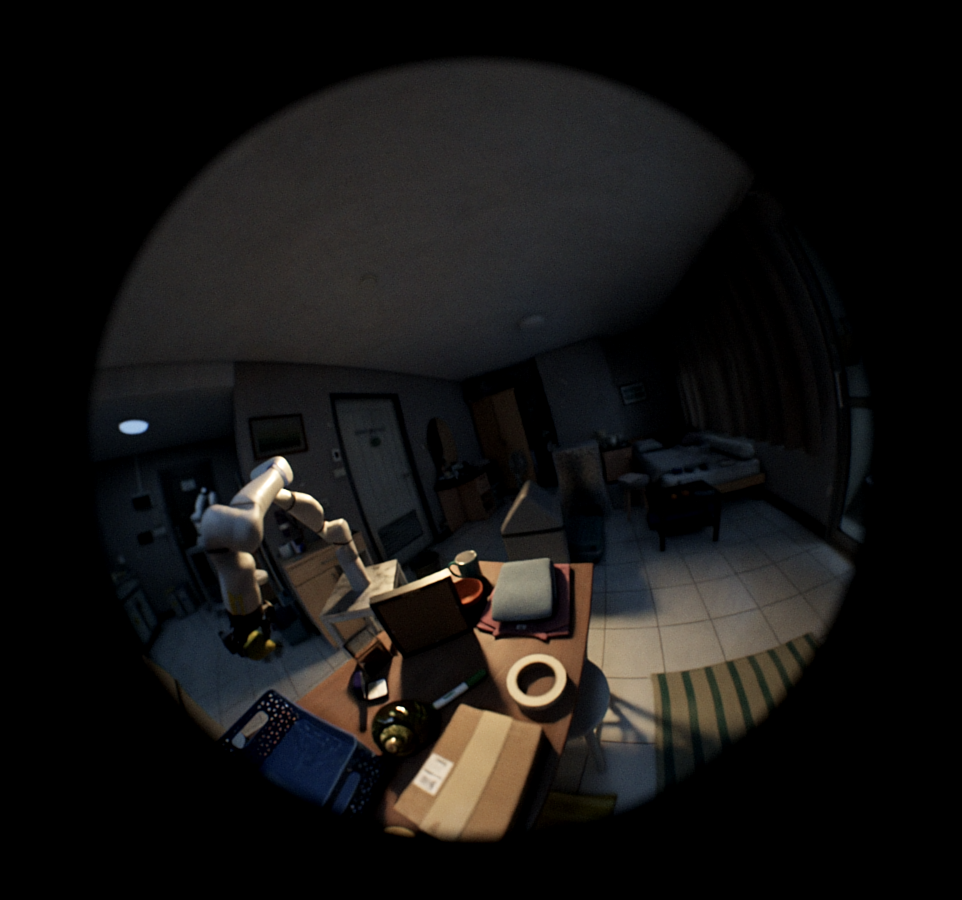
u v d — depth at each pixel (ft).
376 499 6.875
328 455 5.437
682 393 7.423
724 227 1.574
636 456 8.967
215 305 1.712
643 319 7.782
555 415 11.430
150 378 1.380
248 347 3.168
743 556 2.316
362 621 3.889
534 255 3.584
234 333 2.550
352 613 1.949
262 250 1.498
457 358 9.006
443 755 0.385
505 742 0.433
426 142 1.009
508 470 12.696
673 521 4.111
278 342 3.641
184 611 2.638
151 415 2.234
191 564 3.184
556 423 11.483
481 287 4.504
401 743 0.443
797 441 1.767
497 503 11.058
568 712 0.601
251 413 3.647
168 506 3.731
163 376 1.663
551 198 2.093
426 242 2.750
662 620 2.303
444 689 0.909
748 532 2.707
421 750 0.473
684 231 2.298
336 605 2.054
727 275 2.291
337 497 5.415
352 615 1.950
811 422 1.298
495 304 5.427
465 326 6.356
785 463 2.328
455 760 0.359
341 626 3.422
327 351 5.044
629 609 2.890
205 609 3.439
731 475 3.792
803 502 1.678
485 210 2.292
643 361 9.394
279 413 4.315
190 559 3.216
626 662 1.921
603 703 0.918
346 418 6.460
